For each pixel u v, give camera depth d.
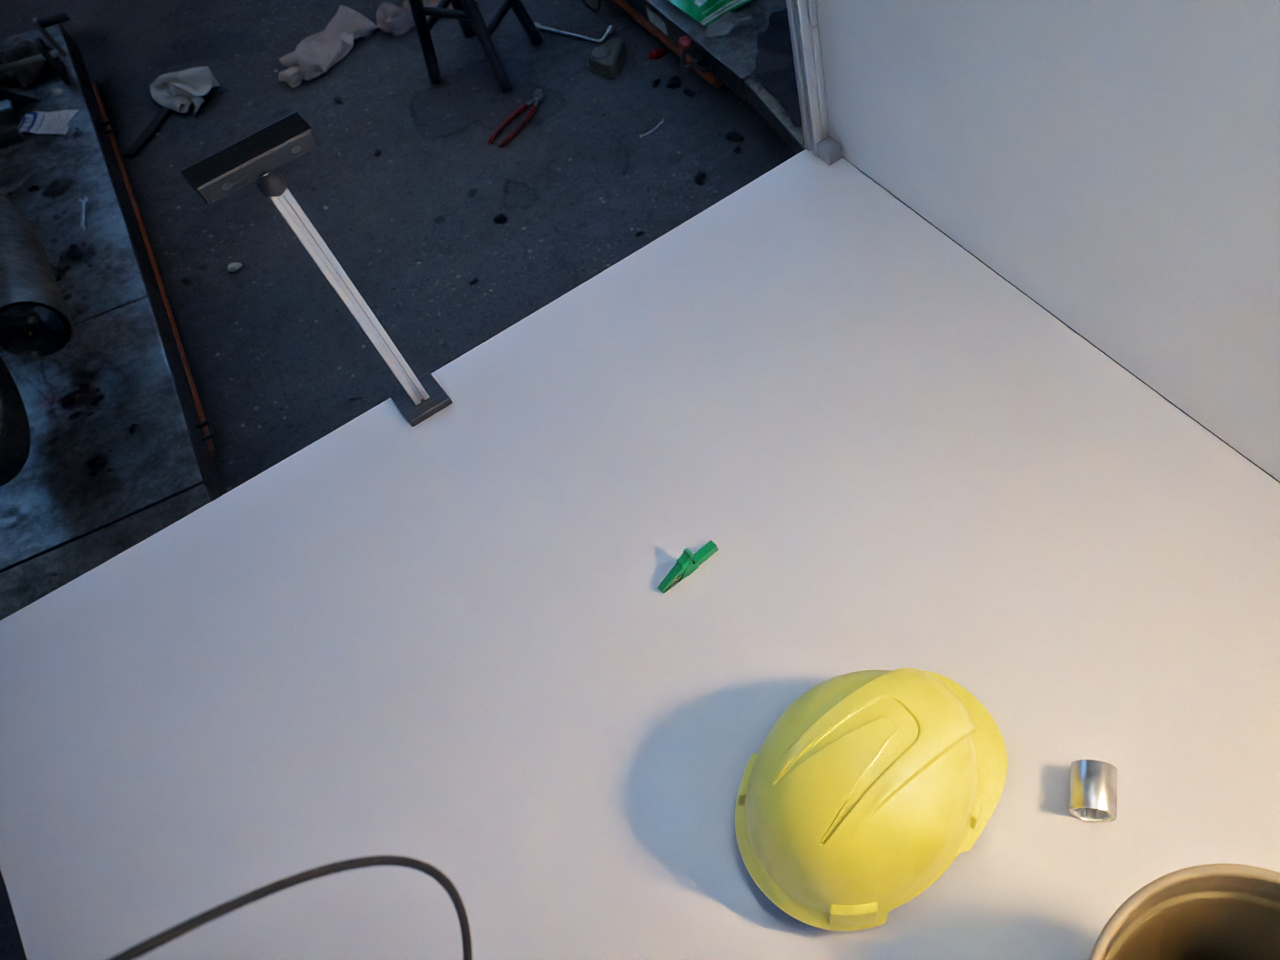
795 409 1.330
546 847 1.046
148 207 2.905
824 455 1.285
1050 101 1.147
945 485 1.245
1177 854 0.992
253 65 3.246
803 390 1.346
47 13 3.472
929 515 1.224
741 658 1.142
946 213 1.449
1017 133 1.224
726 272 1.479
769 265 1.479
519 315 2.565
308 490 1.324
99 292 2.507
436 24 3.300
